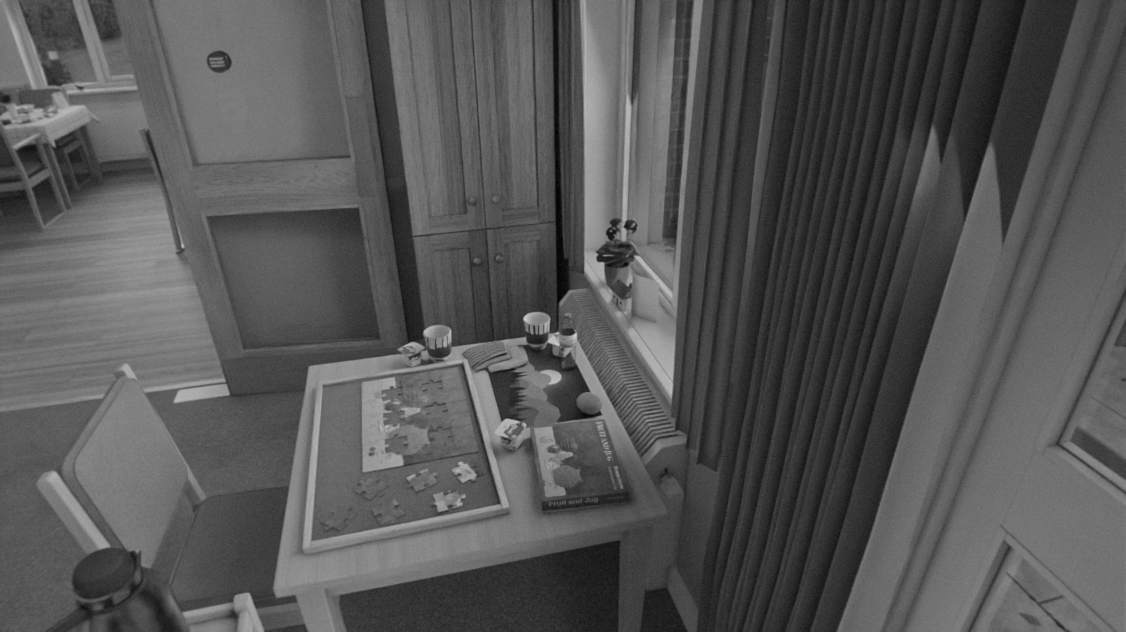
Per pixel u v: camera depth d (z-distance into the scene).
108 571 0.823
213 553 1.657
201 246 2.707
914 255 0.771
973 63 0.645
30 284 4.253
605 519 1.382
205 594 1.560
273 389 3.076
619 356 2.183
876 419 0.855
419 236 2.634
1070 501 0.968
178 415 2.952
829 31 0.863
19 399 3.080
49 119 5.477
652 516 1.388
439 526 1.367
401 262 3.068
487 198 2.625
